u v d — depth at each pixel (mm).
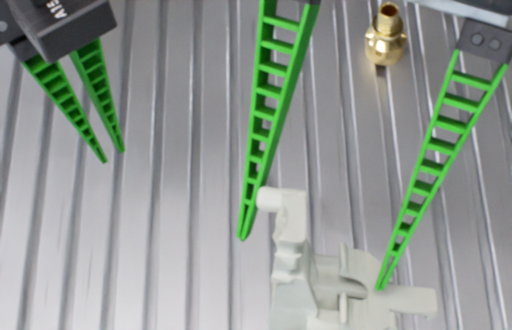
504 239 635
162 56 754
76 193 692
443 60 716
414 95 702
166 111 711
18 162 698
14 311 636
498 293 618
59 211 673
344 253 377
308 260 360
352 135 701
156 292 636
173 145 695
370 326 355
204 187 674
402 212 350
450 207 651
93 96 555
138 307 630
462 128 337
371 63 720
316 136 690
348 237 645
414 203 361
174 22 756
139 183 680
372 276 376
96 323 627
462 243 636
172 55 739
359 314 357
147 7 767
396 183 677
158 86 739
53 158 697
